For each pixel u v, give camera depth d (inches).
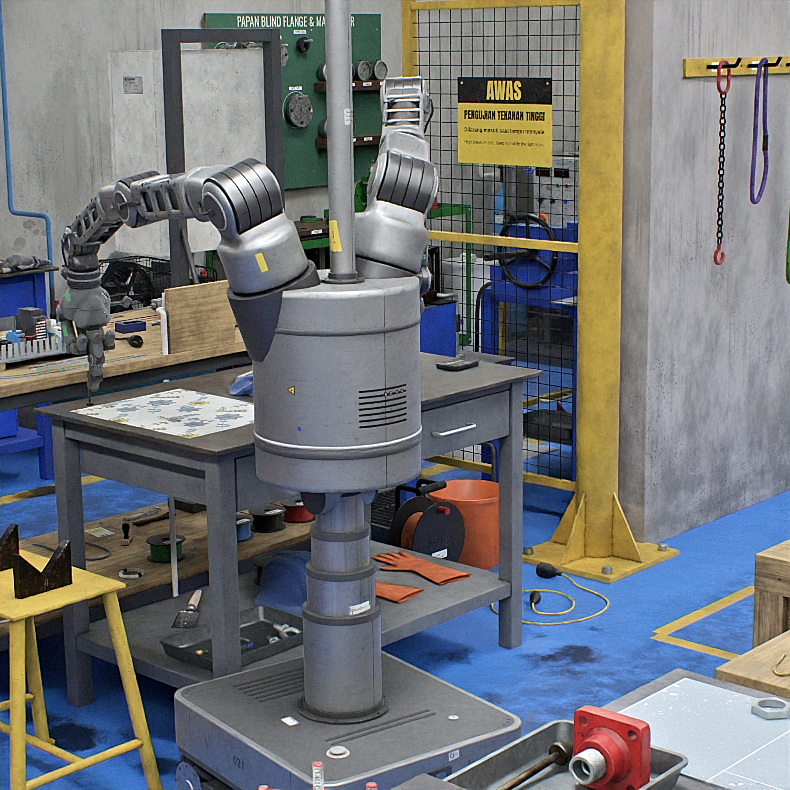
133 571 187.50
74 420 160.67
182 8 304.50
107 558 192.37
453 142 364.99
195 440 151.07
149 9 298.98
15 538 150.41
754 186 224.95
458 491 220.30
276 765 131.63
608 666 180.70
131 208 143.23
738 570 212.68
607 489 214.35
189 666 160.75
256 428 135.12
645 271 214.67
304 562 175.80
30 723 167.37
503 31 371.91
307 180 331.70
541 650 185.73
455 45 361.21
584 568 211.83
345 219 131.71
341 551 136.94
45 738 161.58
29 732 165.17
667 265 217.24
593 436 212.75
